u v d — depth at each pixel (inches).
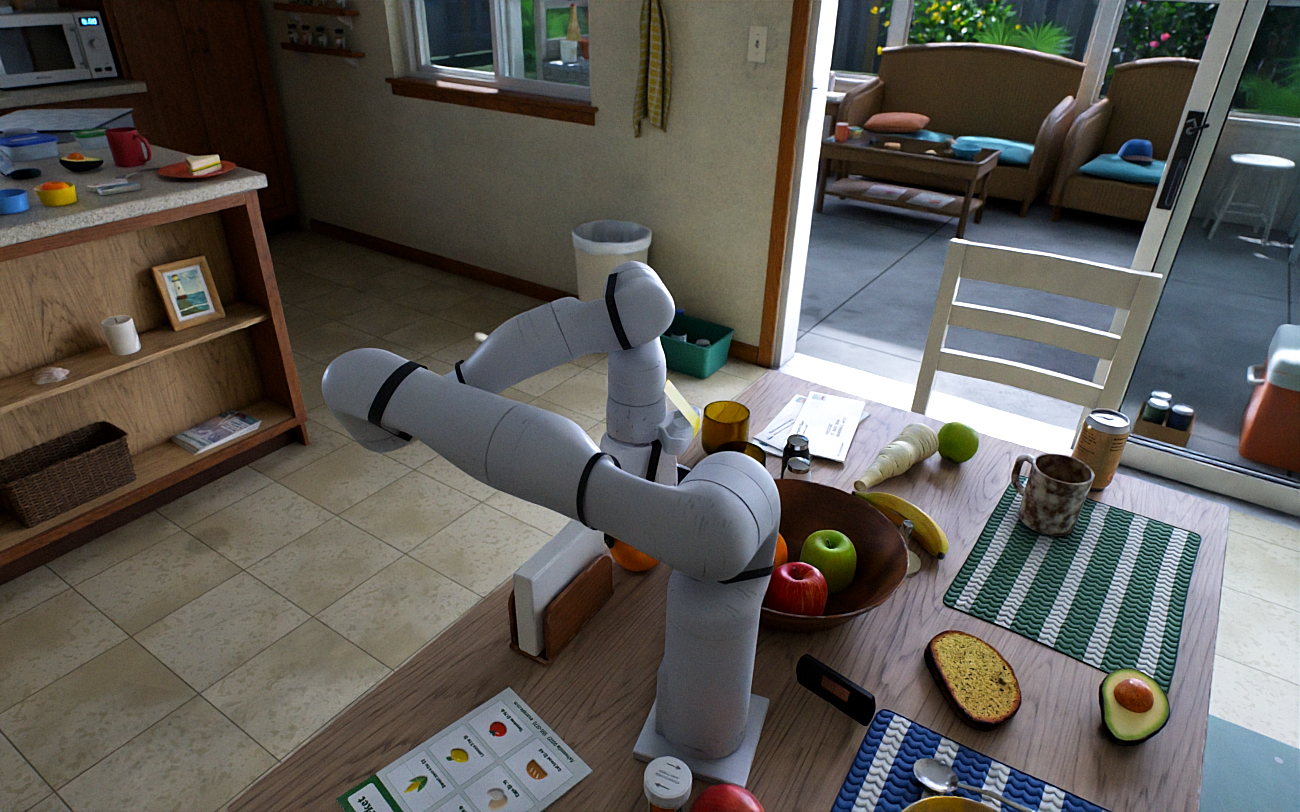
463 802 31.77
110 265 88.60
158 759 67.10
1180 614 41.50
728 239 125.99
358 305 150.96
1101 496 50.49
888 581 39.86
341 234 182.68
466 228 159.01
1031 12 411.02
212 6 157.30
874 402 60.50
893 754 34.00
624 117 127.71
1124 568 44.49
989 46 217.32
